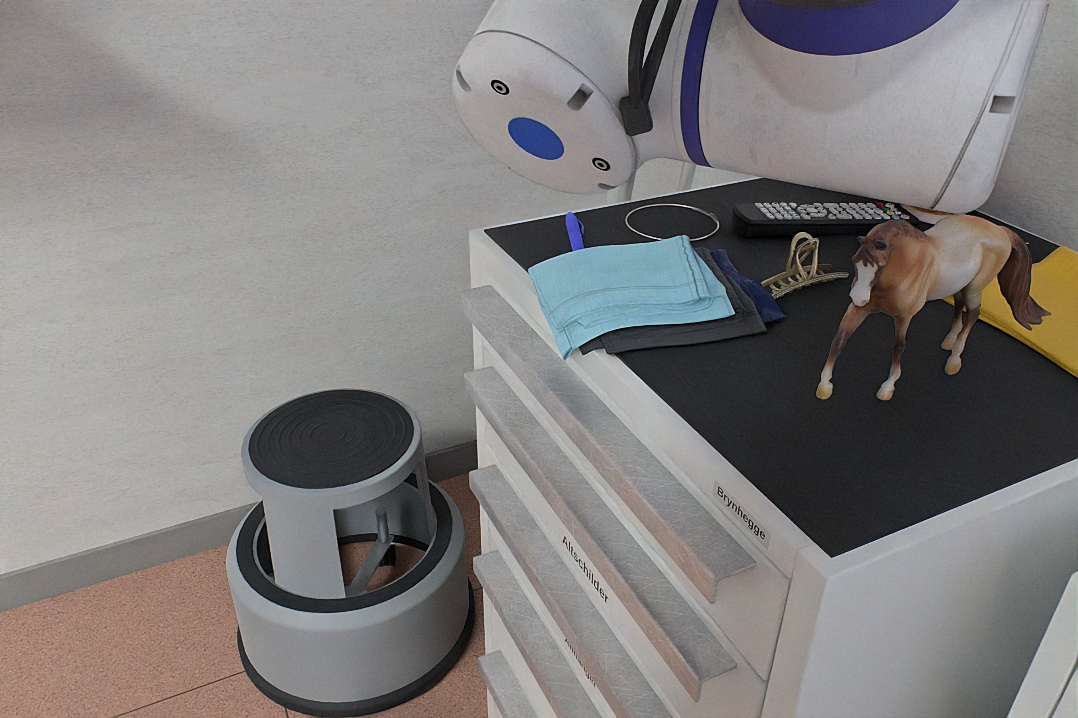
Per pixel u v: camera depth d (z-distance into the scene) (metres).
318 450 1.361
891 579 0.543
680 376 0.686
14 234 1.345
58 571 1.643
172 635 1.588
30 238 1.358
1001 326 0.752
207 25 1.325
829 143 0.353
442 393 1.859
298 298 1.607
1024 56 0.314
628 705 0.756
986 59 0.314
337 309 1.653
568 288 0.771
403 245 1.650
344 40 1.425
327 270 1.606
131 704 1.464
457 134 1.591
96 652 1.555
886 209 0.941
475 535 1.814
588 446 0.693
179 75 1.341
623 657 0.799
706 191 1.028
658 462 0.661
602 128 0.388
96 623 1.610
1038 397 0.664
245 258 1.526
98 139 1.334
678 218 0.958
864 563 0.519
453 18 1.486
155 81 1.331
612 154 0.402
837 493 0.568
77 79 1.284
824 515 0.550
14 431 1.492
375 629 1.362
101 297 1.449
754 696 0.614
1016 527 0.587
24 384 1.461
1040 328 0.743
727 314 0.727
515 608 1.027
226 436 1.678
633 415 0.684
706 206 0.988
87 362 1.491
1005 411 0.648
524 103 0.396
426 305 1.736
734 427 0.629
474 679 1.511
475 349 1.006
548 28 0.379
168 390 1.580
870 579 0.531
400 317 1.723
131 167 1.374
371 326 1.704
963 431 0.626
